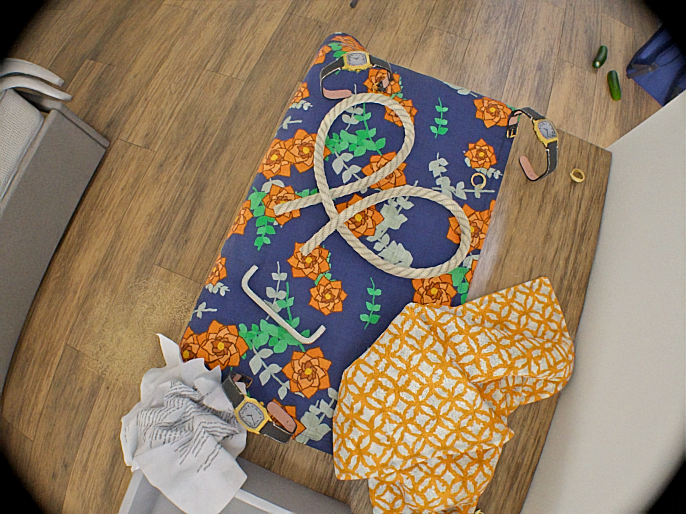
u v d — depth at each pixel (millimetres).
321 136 404
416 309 345
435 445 318
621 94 1356
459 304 380
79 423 1085
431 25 1403
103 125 1302
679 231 276
